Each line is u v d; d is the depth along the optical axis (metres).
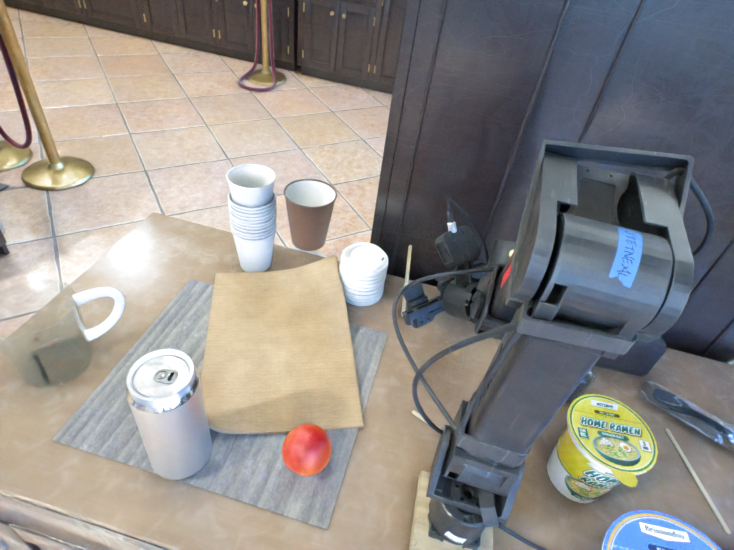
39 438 0.556
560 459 0.563
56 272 1.921
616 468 0.498
